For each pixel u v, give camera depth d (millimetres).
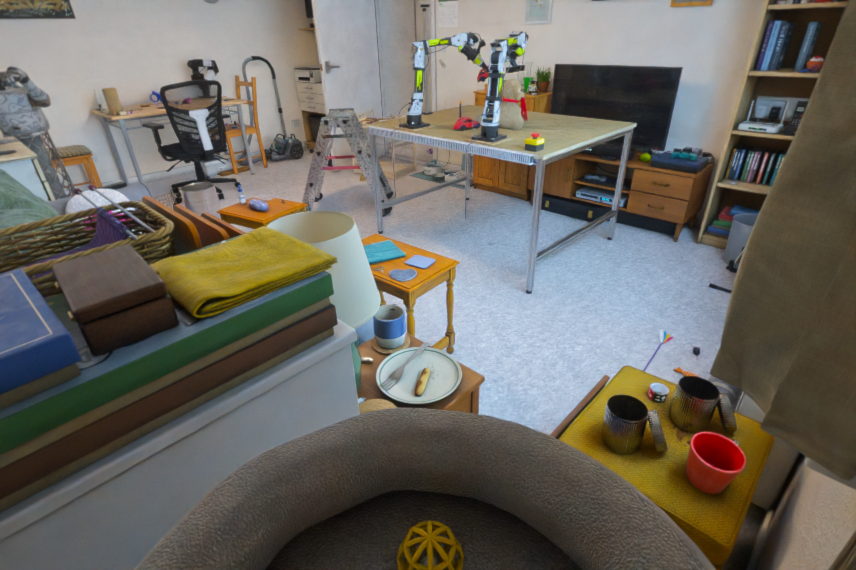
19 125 2948
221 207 4003
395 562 292
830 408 443
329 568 290
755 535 1341
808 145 433
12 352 351
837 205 420
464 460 305
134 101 4483
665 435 1164
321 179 3963
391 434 314
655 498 1015
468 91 4309
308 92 5461
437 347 2005
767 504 1329
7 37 3726
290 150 5344
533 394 1871
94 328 404
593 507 265
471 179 4331
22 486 377
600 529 258
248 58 5086
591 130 2656
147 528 470
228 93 5084
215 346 461
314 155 3477
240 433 517
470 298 2546
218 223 754
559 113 3563
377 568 290
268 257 565
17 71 2556
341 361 598
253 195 4280
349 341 588
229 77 5039
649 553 238
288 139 5433
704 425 1150
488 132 2439
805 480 1032
